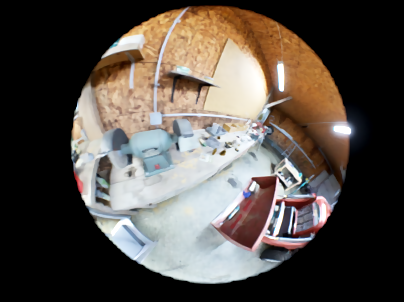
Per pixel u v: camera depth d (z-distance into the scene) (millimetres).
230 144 863
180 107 631
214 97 753
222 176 1400
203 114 850
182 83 472
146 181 323
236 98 975
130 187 237
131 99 287
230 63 489
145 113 441
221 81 633
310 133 1675
